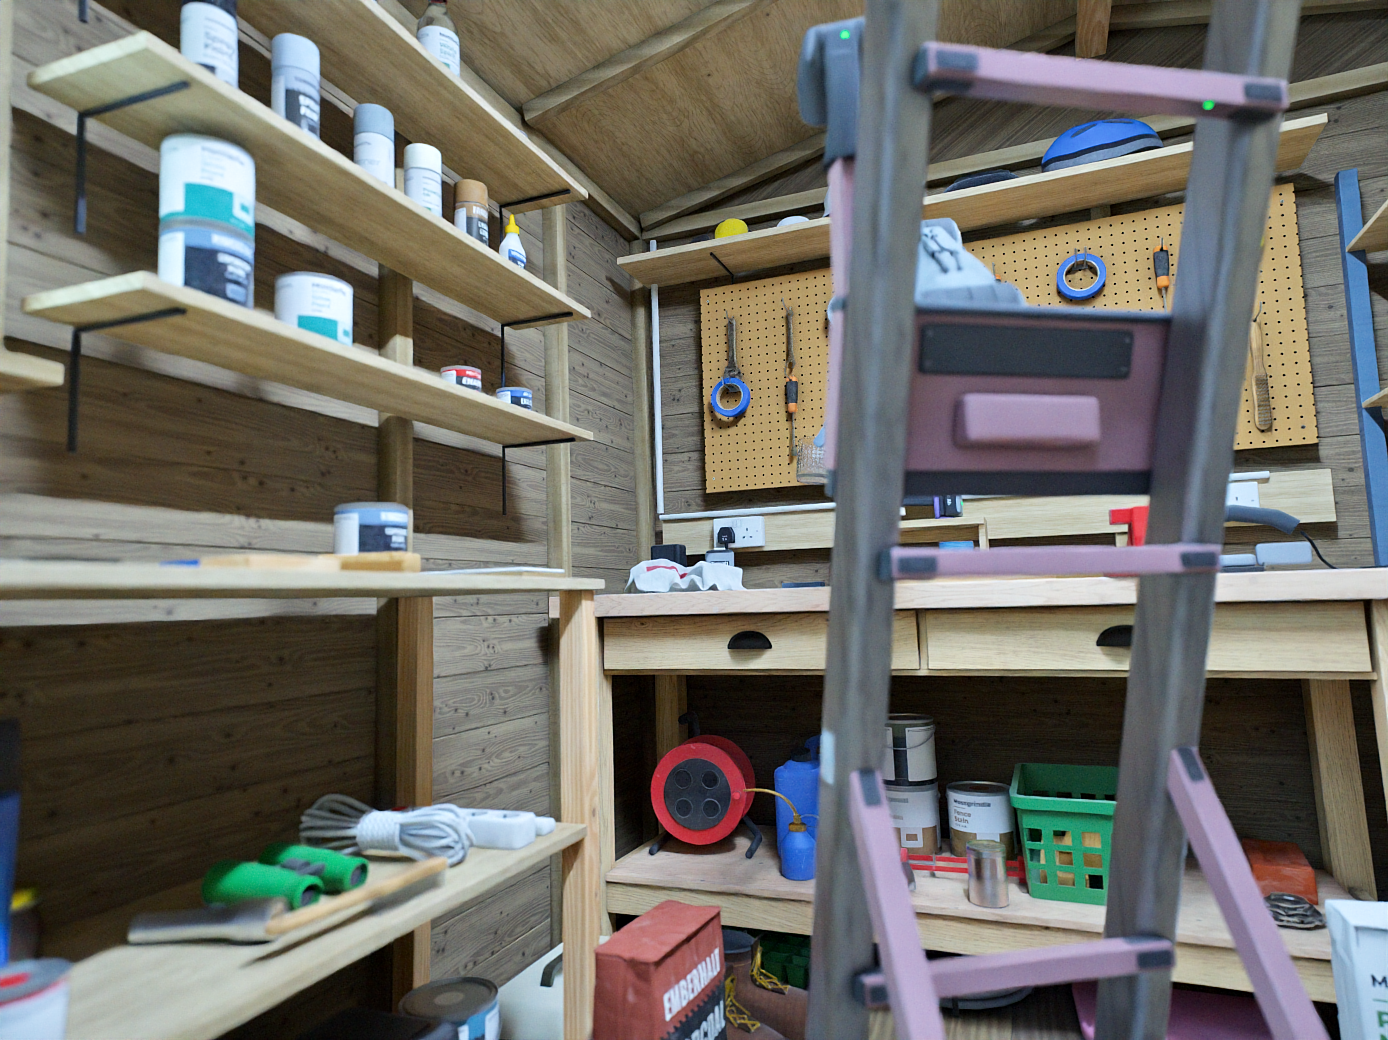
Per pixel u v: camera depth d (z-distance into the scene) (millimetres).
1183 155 2038
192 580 798
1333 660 1547
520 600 2079
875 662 888
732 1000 1596
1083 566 900
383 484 1654
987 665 1751
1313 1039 851
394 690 1603
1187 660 975
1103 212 2279
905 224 821
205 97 1118
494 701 1957
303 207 1415
